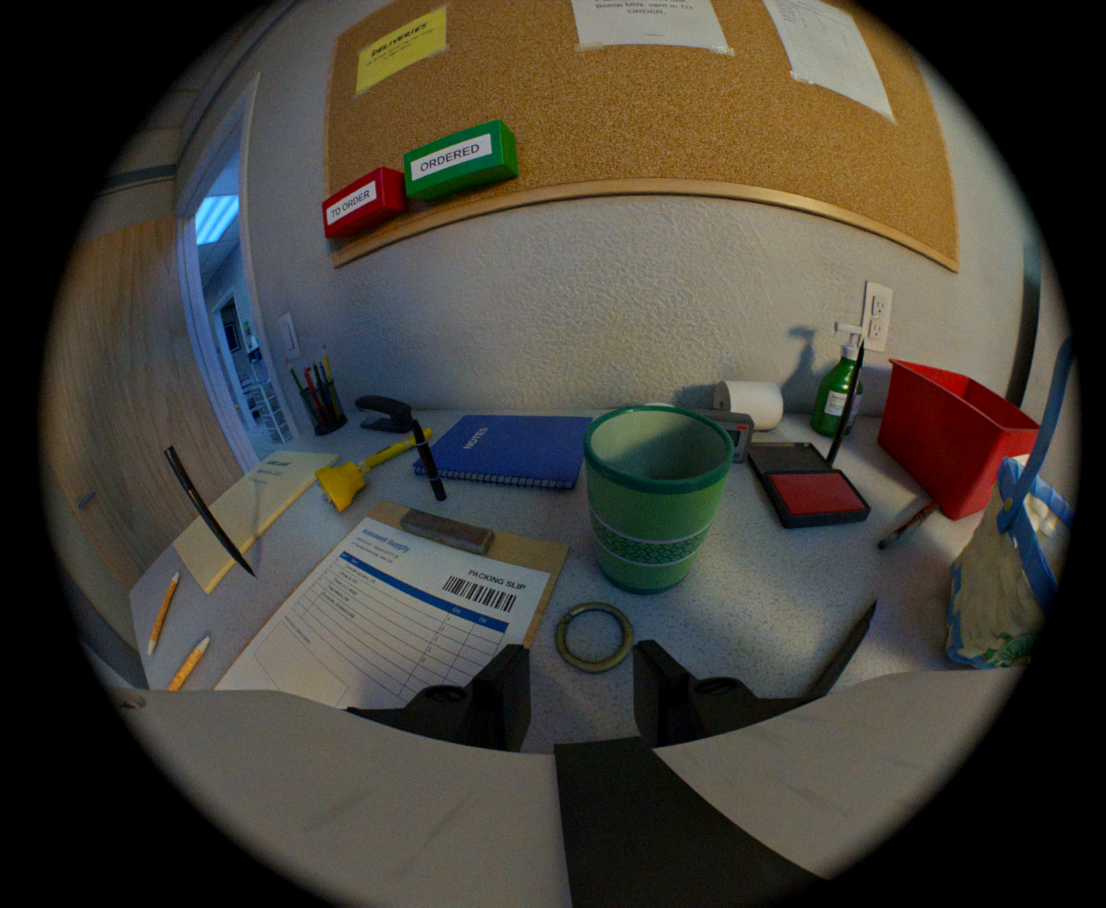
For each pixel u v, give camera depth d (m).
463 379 0.501
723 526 0.230
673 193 0.295
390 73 0.207
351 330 0.494
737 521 0.232
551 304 0.411
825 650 0.111
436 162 0.264
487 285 0.412
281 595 0.176
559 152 0.285
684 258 0.340
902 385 0.223
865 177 0.174
